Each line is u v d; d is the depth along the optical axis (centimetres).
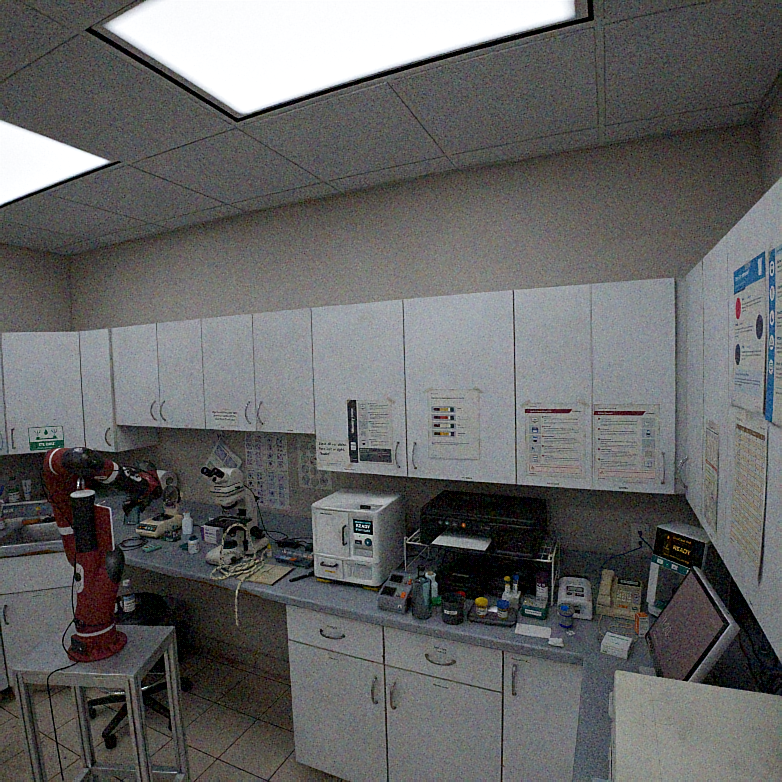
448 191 218.9
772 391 73.1
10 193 217.6
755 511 81.1
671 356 157.2
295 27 119.5
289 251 257.2
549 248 202.1
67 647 171.7
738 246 91.5
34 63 123.4
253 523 245.0
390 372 200.7
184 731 190.1
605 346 165.8
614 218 190.7
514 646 153.7
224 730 231.5
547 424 175.4
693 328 141.0
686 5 109.9
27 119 152.0
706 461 123.1
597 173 192.3
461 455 189.5
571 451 172.4
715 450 113.1
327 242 247.0
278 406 225.8
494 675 159.6
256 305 268.4
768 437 76.0
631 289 161.2
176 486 303.6
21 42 114.3
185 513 266.5
